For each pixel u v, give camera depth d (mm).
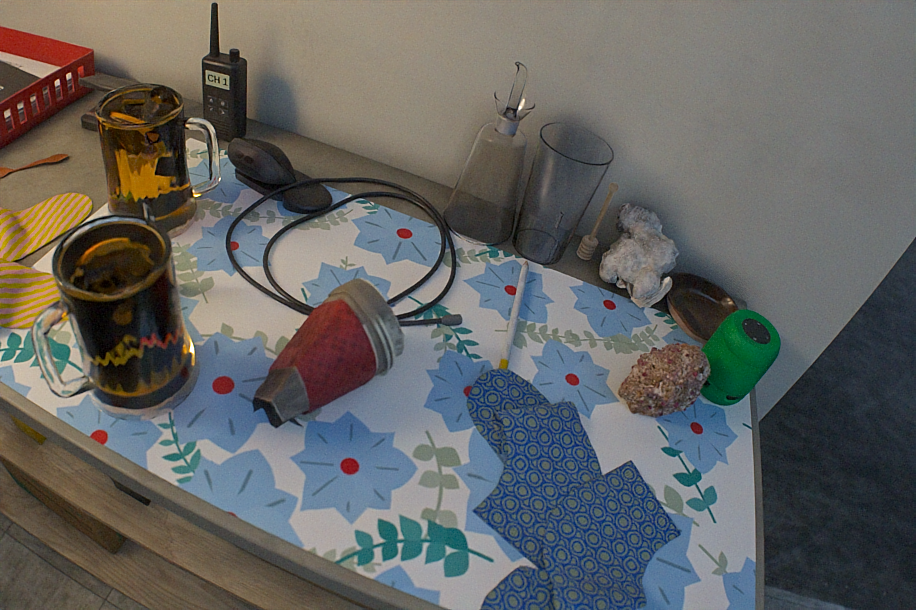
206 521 419
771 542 1480
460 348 588
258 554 426
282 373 469
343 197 725
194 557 764
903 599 1377
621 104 646
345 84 743
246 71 715
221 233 637
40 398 446
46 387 455
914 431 1912
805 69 547
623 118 656
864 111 547
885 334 2331
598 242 771
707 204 685
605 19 593
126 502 795
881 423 1910
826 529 1535
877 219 613
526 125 702
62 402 449
